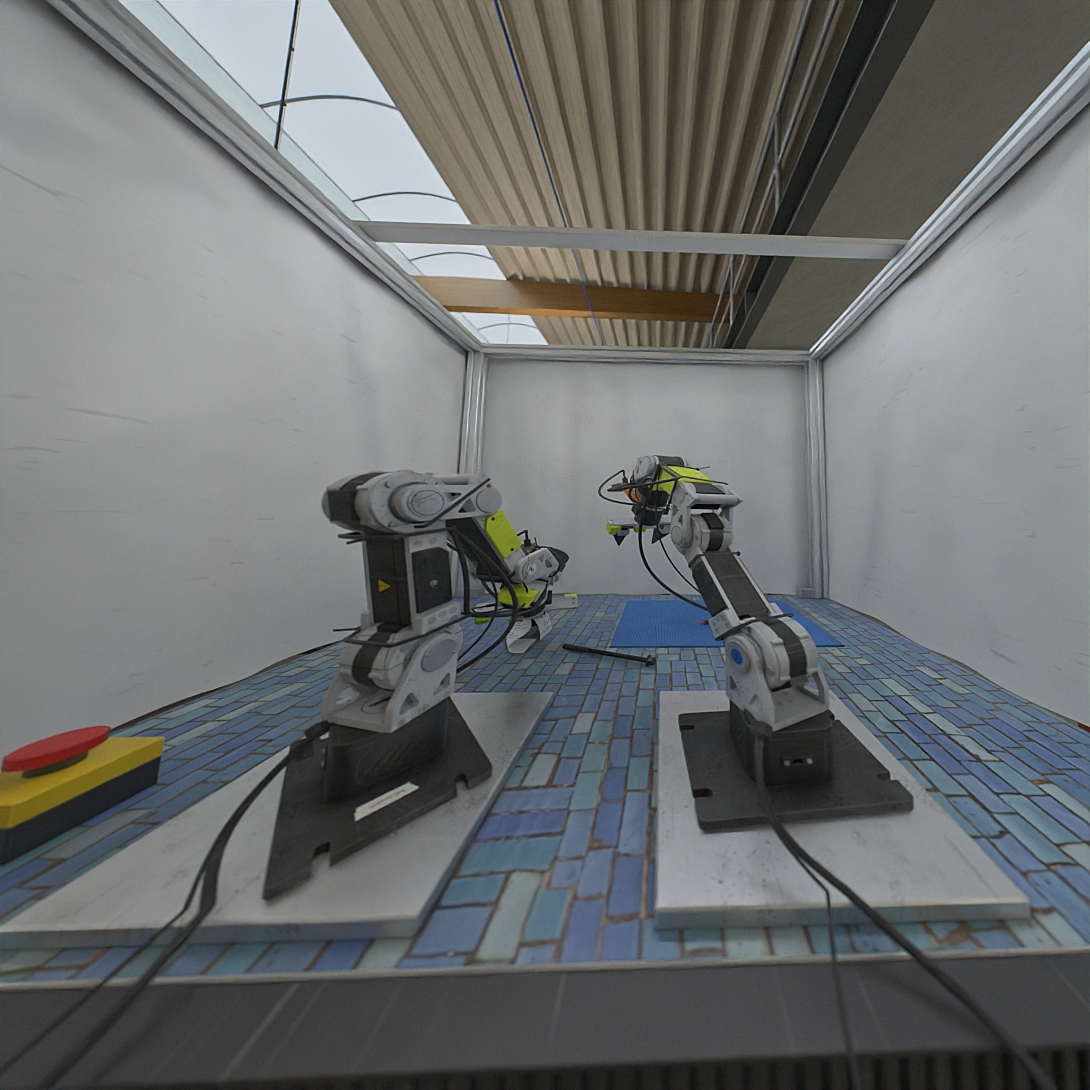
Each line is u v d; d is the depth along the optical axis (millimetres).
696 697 405
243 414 463
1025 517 435
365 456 647
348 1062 143
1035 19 1036
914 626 618
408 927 183
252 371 472
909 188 1575
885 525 718
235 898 192
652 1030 153
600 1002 161
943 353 575
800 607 839
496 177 3954
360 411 640
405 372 742
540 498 974
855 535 832
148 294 372
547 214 4386
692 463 1001
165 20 2810
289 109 3580
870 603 778
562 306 5625
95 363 338
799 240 599
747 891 198
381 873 206
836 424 922
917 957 169
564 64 2932
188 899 182
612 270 5321
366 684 282
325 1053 145
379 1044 148
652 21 2659
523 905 199
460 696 403
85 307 333
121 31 324
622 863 223
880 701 419
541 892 206
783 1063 146
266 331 486
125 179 356
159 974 168
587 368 1023
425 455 825
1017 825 253
